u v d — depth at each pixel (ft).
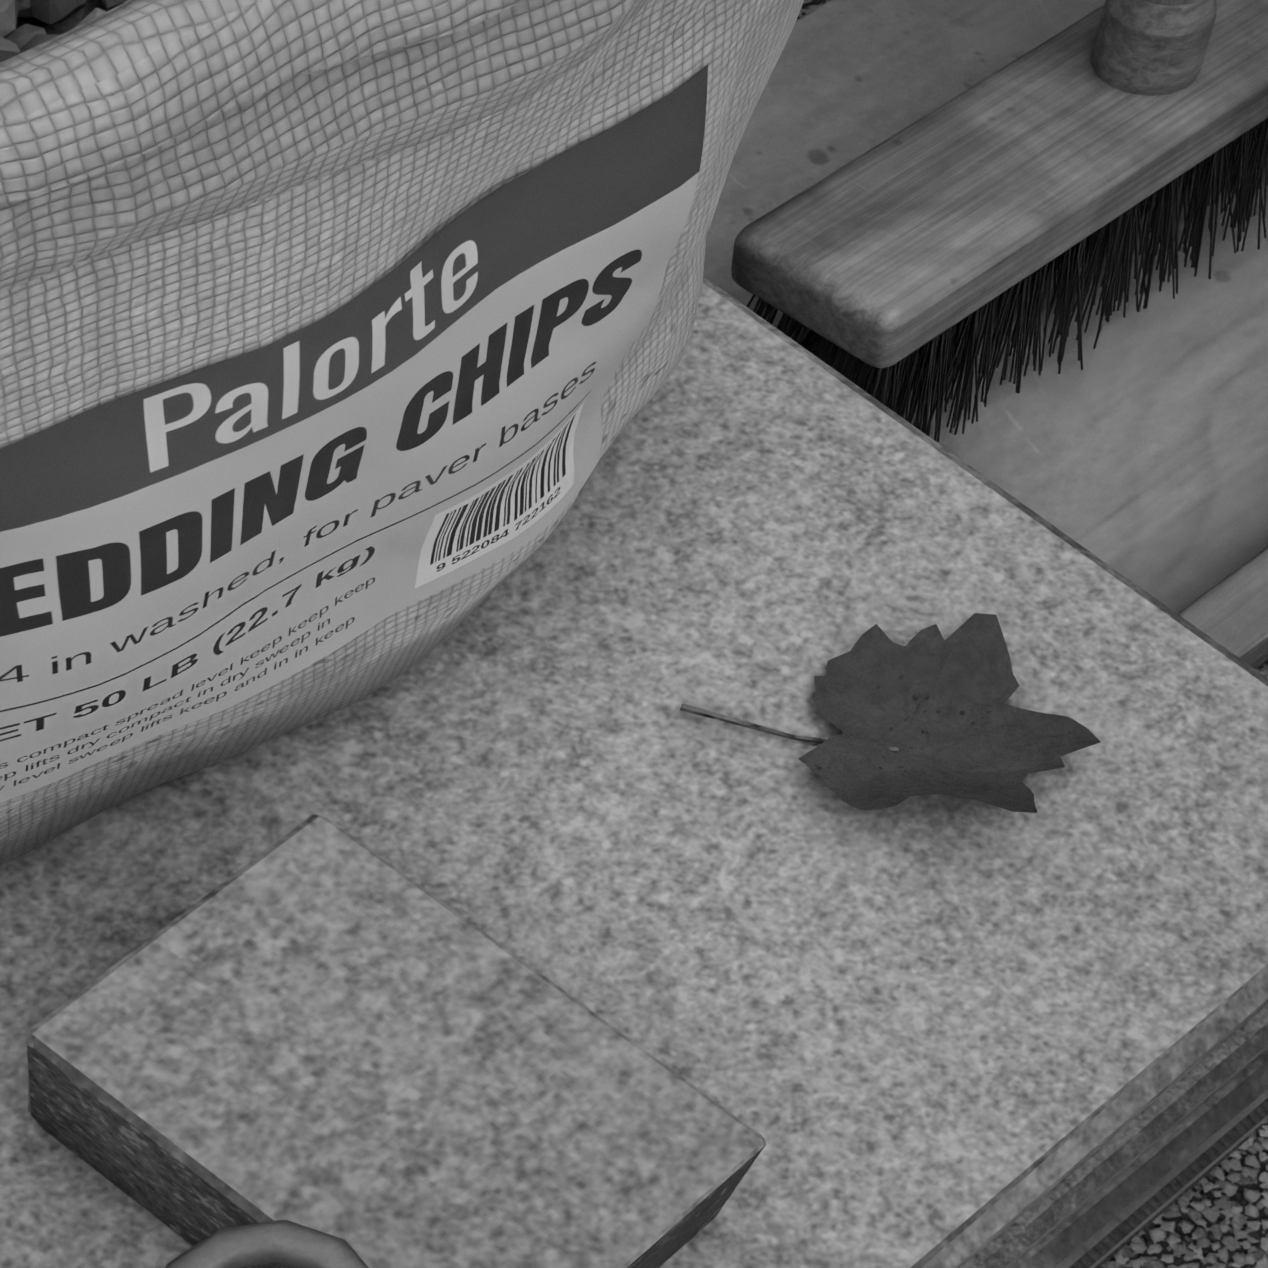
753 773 2.446
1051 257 3.328
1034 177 3.293
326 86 1.519
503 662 2.472
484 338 1.914
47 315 1.584
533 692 2.461
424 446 1.970
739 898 2.387
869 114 3.788
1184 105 3.369
